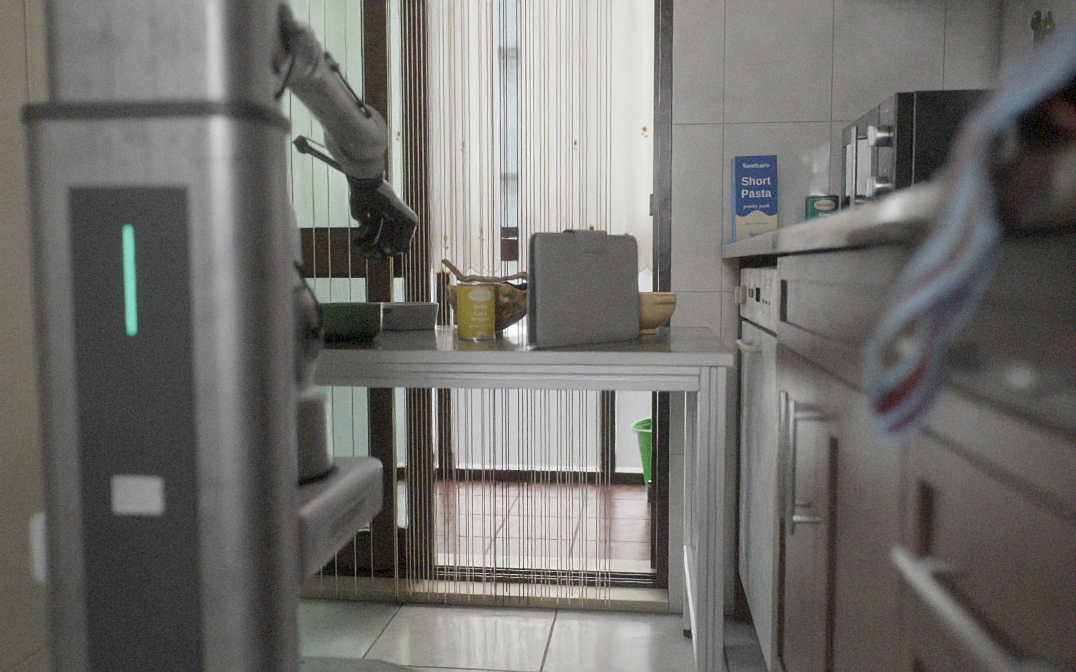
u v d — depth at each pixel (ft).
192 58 2.604
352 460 3.881
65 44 2.638
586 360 4.752
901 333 2.481
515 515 10.142
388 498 7.797
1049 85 1.248
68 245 2.629
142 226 2.595
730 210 6.975
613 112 11.041
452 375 4.911
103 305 2.624
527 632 6.882
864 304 3.014
